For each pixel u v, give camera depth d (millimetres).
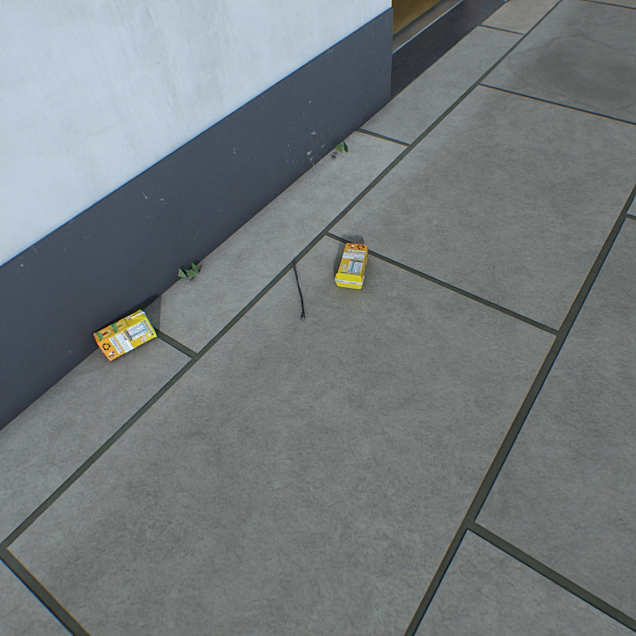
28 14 701
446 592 740
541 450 873
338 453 884
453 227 1248
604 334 1024
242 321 1084
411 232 1243
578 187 1328
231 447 900
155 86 914
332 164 1440
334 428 915
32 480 876
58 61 759
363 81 1469
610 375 962
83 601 753
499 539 786
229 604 742
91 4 764
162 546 798
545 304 1080
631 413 910
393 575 758
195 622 729
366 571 763
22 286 855
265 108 1170
